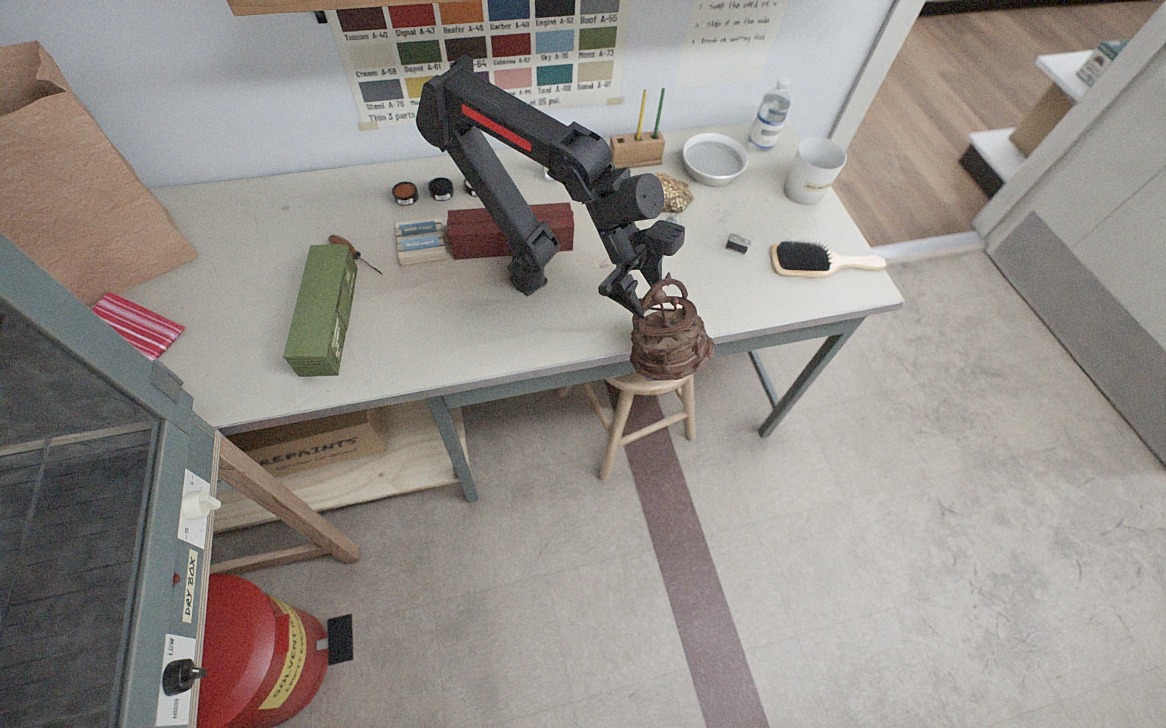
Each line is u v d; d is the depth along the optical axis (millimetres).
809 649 1512
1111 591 1641
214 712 1047
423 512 1634
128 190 951
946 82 2930
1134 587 1651
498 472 1709
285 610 1257
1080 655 1547
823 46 1326
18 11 903
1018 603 1607
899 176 2526
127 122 1087
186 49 1007
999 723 1451
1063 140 1968
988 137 2517
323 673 1401
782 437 1828
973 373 2004
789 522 1686
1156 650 1566
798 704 1445
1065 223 1982
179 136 1134
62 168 868
